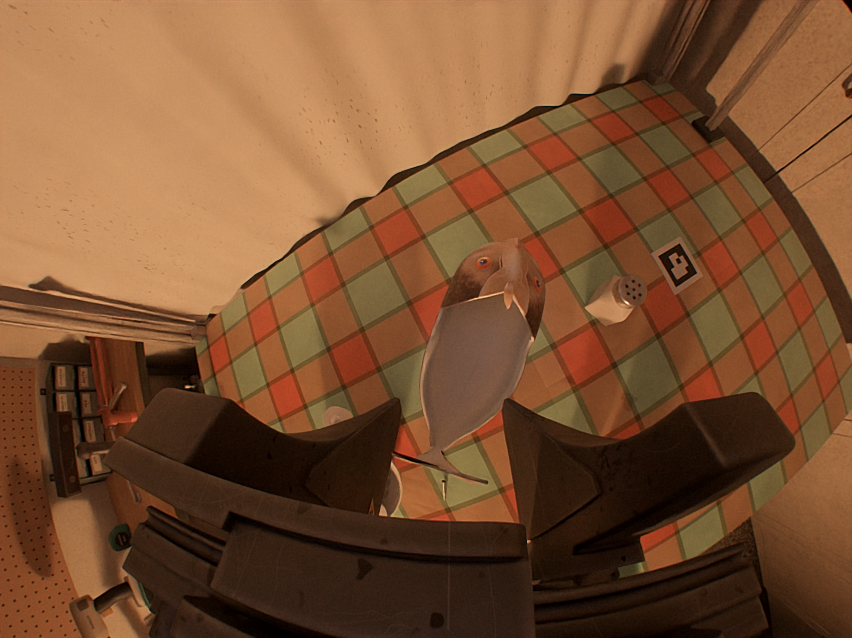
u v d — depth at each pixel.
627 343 0.332
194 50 0.140
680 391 0.298
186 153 0.232
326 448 0.063
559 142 0.395
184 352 0.892
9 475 0.218
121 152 0.174
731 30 0.179
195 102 0.186
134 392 0.426
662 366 0.312
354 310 0.447
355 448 0.079
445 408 0.159
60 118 0.102
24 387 0.332
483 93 0.350
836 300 0.223
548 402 0.352
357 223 0.471
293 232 0.475
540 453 0.077
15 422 0.280
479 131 0.429
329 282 0.468
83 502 0.373
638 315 0.332
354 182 0.428
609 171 0.366
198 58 0.148
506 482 0.350
